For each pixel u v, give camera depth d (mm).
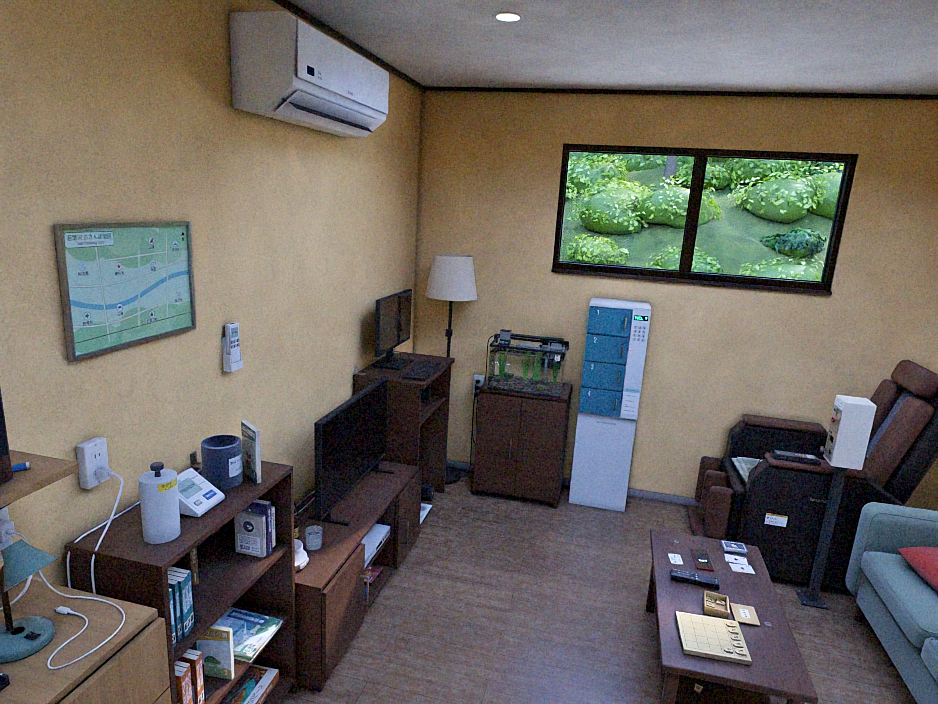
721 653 2009
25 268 1367
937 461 3518
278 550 2070
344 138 2811
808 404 3618
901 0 1854
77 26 1424
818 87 3106
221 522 1690
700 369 3722
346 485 2727
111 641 1250
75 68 1432
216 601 1796
